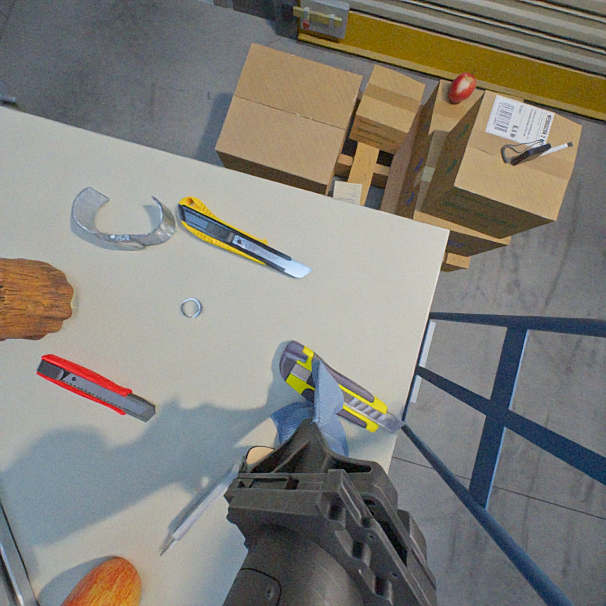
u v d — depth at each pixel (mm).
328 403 222
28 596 261
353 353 279
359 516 98
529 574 301
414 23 929
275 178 769
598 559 974
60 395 278
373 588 98
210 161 1058
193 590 267
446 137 737
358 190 925
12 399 277
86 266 285
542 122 580
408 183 856
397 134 837
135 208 288
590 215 1044
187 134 1064
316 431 193
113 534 270
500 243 732
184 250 286
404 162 932
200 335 281
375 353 279
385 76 824
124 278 284
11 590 255
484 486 401
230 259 285
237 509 125
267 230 287
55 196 289
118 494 272
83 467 274
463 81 739
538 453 995
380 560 97
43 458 274
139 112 1070
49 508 271
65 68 1080
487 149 578
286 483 128
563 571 972
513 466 992
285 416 273
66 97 1074
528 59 937
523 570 308
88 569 268
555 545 977
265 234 286
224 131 716
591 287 1028
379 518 106
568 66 936
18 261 244
